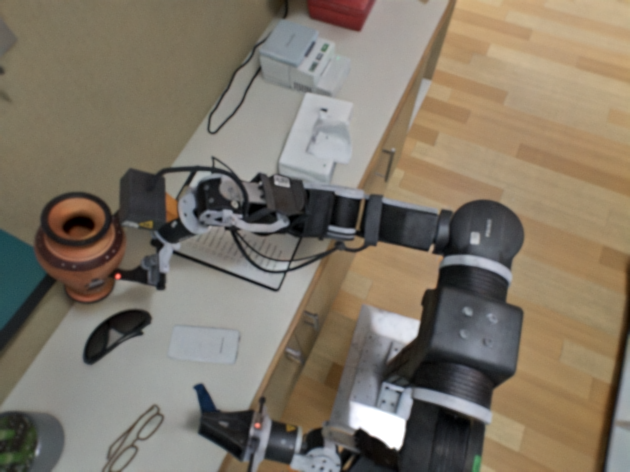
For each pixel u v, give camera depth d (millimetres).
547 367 1693
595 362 1696
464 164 2069
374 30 1211
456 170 2058
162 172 499
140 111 881
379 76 1145
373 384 1231
